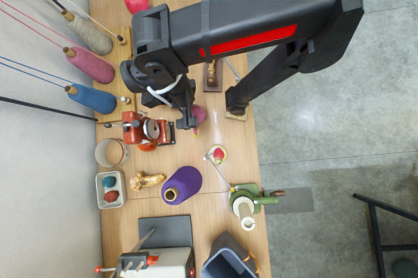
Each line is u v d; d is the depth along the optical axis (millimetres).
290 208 1357
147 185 552
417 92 1319
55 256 440
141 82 257
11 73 387
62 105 503
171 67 208
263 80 292
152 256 395
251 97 375
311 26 161
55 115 479
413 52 1337
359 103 1353
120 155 604
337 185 1335
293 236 1344
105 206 578
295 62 226
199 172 562
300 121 1386
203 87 570
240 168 564
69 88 463
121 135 607
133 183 523
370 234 1295
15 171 376
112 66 605
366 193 1313
